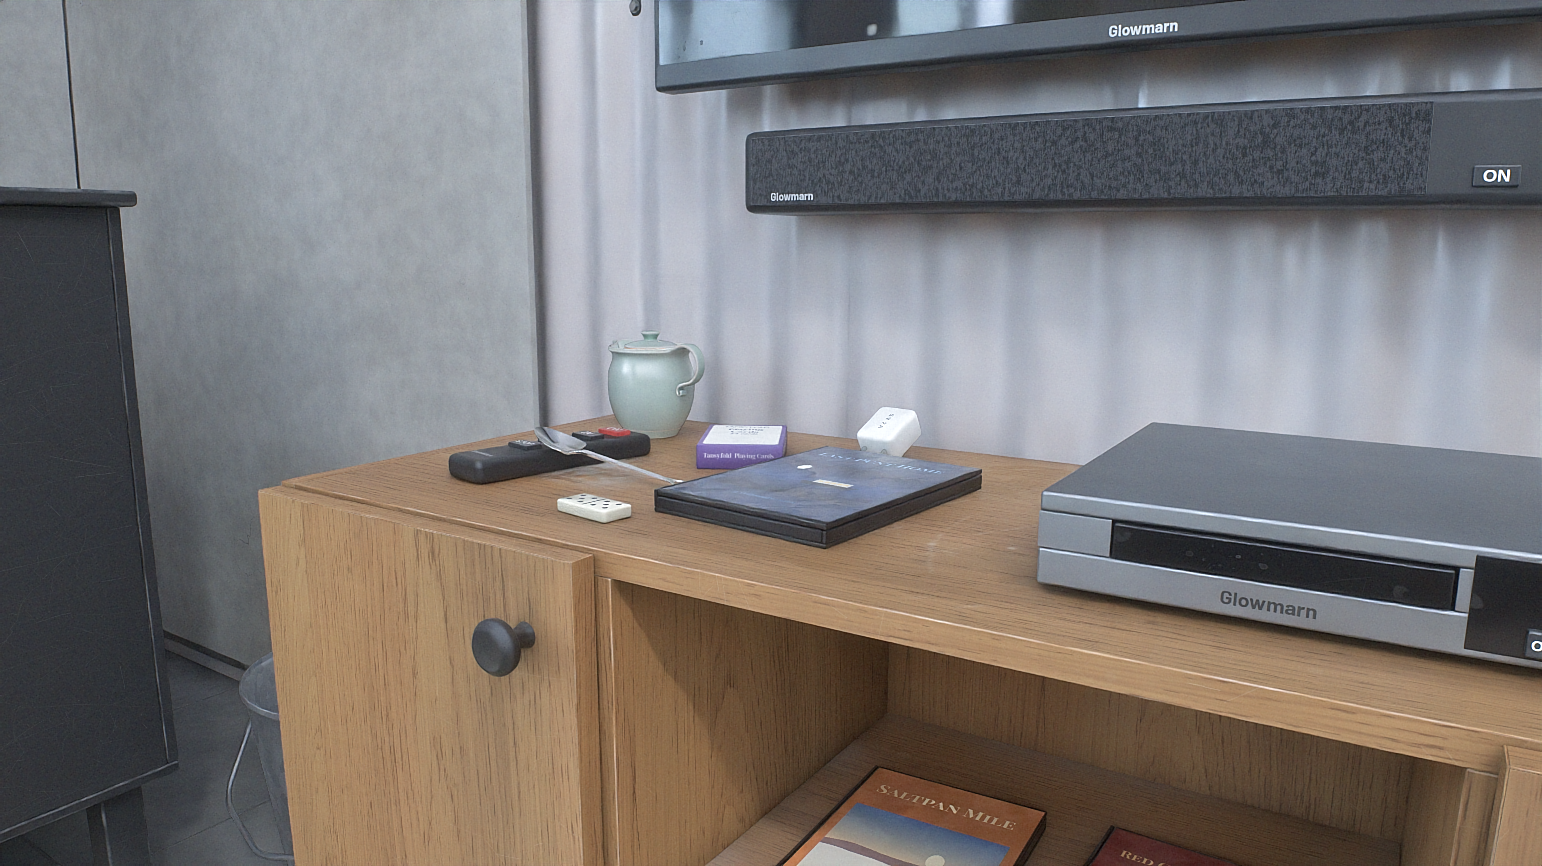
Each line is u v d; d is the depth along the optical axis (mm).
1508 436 653
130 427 922
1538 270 634
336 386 1265
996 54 711
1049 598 491
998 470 778
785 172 819
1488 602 393
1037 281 802
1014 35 702
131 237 1495
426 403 1175
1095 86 771
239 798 1220
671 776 638
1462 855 359
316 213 1238
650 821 623
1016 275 821
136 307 1516
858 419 908
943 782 788
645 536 596
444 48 1077
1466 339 656
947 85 819
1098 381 802
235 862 1089
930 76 838
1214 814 738
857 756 829
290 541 704
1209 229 742
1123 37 663
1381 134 594
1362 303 682
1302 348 721
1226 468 539
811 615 499
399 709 663
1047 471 774
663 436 903
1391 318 680
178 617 1584
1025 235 807
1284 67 691
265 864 1087
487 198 1073
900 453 801
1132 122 671
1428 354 679
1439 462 555
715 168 954
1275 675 400
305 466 1328
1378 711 368
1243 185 640
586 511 631
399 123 1132
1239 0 622
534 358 1076
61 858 1085
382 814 693
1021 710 840
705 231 986
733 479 677
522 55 1019
